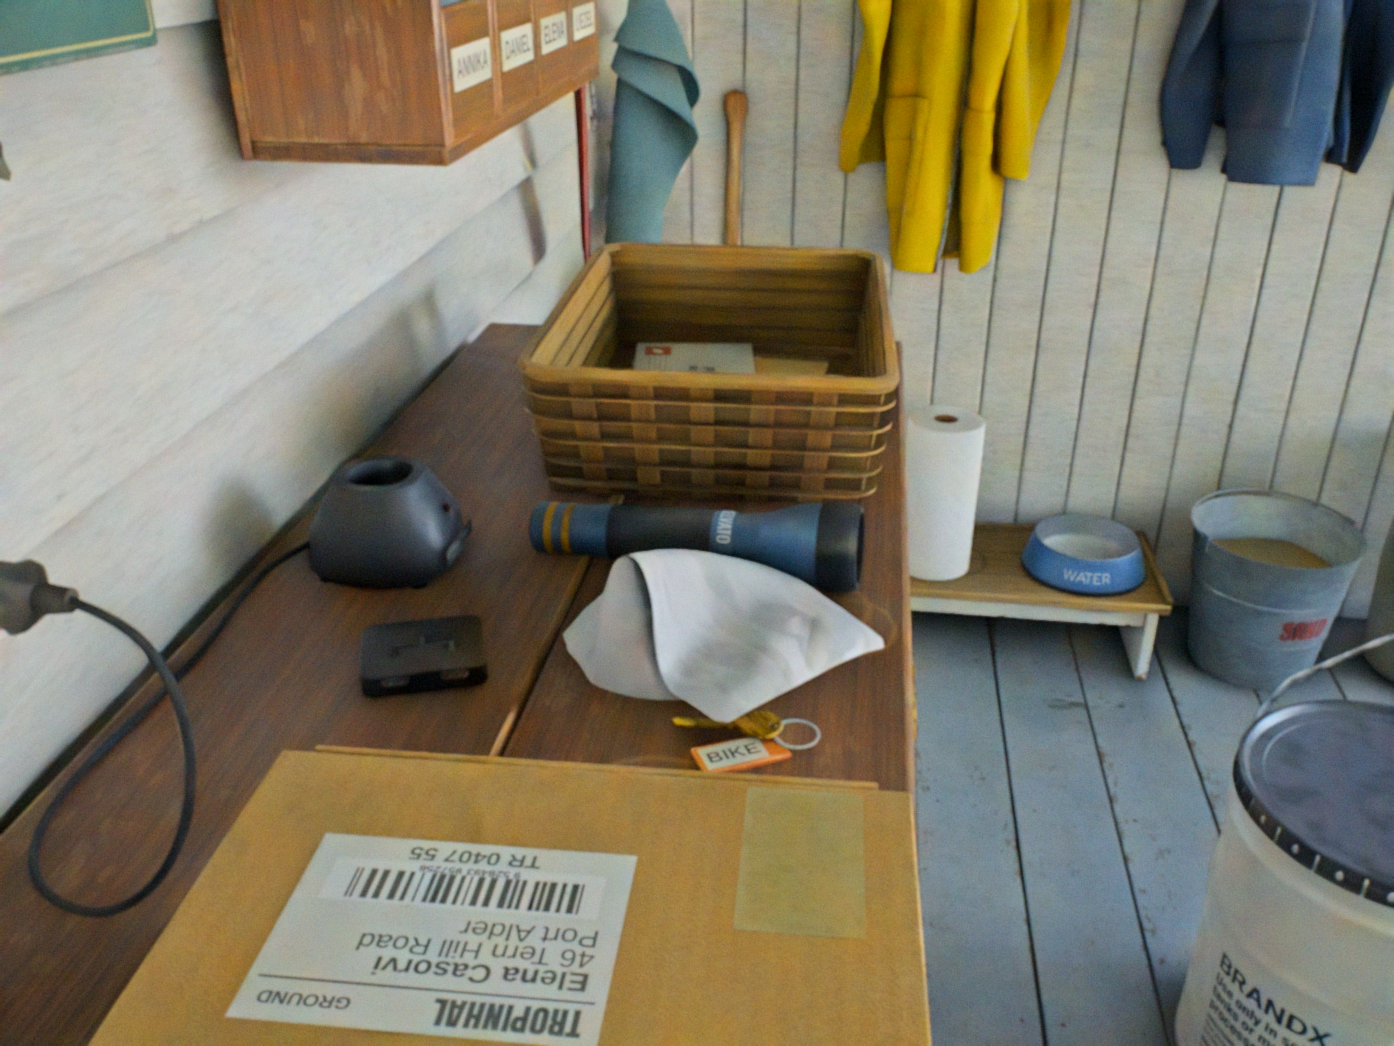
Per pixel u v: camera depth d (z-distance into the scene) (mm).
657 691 658
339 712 650
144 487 704
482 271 1278
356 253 958
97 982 488
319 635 718
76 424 629
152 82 685
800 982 373
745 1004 366
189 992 370
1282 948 1255
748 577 715
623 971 377
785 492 863
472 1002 366
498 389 1081
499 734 633
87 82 630
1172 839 1802
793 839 430
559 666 689
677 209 2187
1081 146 2046
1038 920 1657
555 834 432
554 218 1548
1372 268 2067
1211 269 2104
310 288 881
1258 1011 1302
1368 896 1165
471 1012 363
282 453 857
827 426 834
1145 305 2147
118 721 643
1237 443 2233
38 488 599
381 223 1007
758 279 1131
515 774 462
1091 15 1958
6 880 538
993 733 2030
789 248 1121
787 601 702
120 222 649
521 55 867
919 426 2058
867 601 754
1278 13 1822
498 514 860
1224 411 2210
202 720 644
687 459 865
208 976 375
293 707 654
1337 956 1209
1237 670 2138
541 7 914
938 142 1950
